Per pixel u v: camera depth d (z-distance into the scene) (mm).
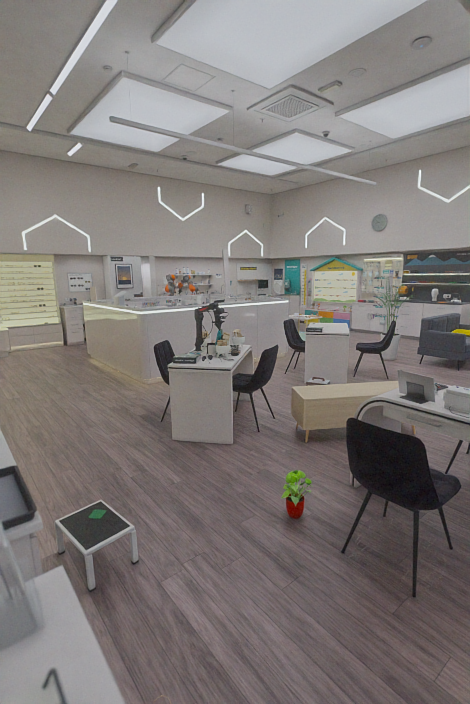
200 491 2760
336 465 3107
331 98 5331
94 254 8707
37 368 6527
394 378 5624
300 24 3651
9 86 4877
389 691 1427
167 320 5451
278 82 4753
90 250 8631
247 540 2246
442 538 2241
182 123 6001
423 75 4739
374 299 9900
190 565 2059
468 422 2104
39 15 3559
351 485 2810
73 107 5508
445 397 2261
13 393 5143
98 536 1975
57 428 3939
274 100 5303
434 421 2273
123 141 6771
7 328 7857
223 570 2021
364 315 9749
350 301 10446
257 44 3960
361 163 8529
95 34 3737
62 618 800
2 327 7770
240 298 11330
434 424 2276
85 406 4592
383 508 2533
